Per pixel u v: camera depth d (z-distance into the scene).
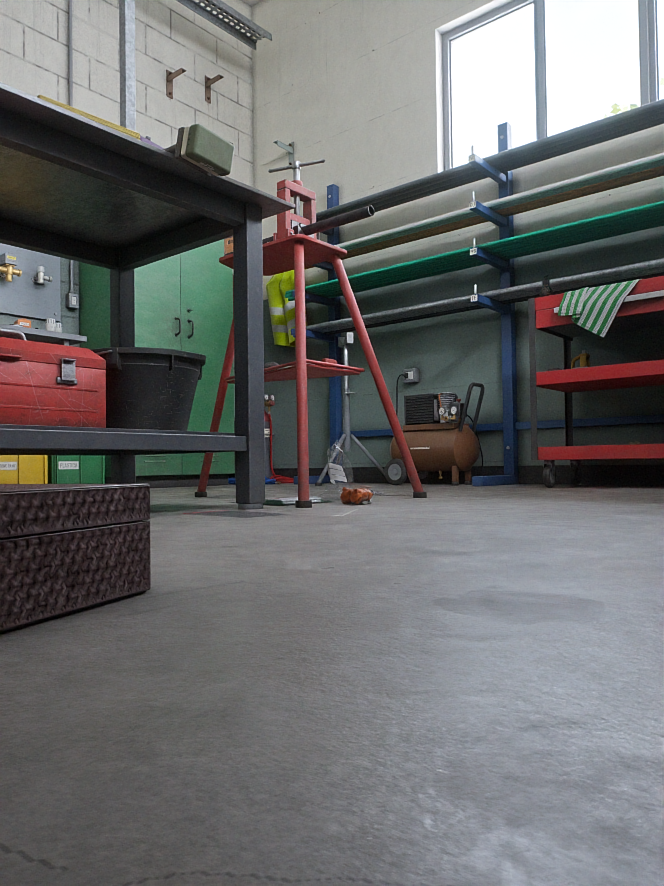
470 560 0.828
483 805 0.235
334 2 4.643
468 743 0.287
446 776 0.257
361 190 4.479
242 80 5.078
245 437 1.861
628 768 0.262
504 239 3.407
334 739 0.294
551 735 0.295
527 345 3.732
